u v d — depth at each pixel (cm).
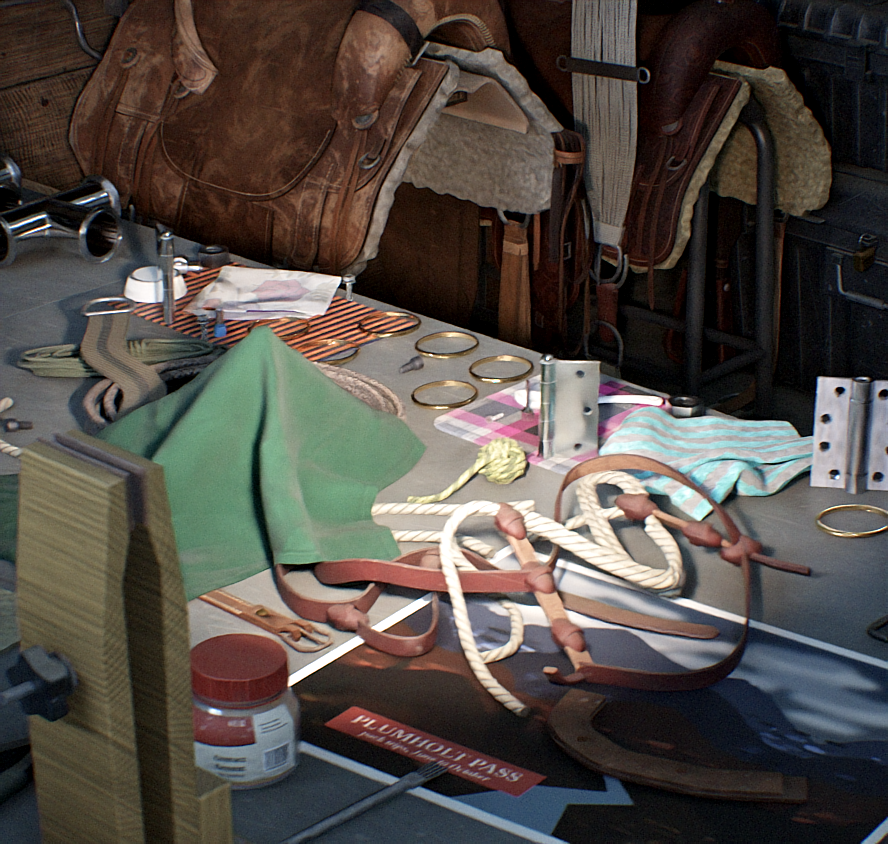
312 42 384.3
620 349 437.1
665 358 503.2
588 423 217.9
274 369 202.4
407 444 219.0
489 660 184.3
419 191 426.2
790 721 176.7
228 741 166.1
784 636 188.7
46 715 145.8
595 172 427.1
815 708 178.4
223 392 202.7
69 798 151.8
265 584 196.8
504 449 212.8
